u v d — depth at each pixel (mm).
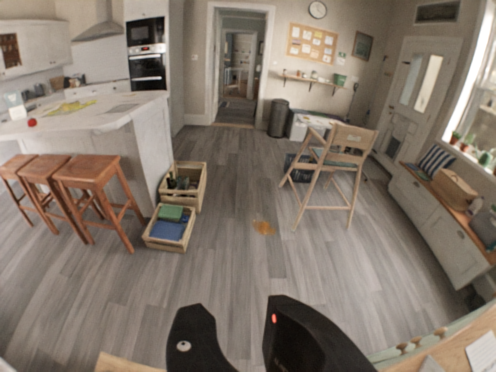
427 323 717
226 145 2628
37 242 1022
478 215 847
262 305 959
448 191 1128
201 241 1312
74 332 638
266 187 1898
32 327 552
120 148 1067
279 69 2649
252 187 1882
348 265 1182
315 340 63
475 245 760
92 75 2609
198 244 1288
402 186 1730
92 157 950
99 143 1042
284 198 1776
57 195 878
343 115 3032
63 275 890
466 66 926
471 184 1053
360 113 2971
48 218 1031
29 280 768
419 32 1426
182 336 68
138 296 917
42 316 630
